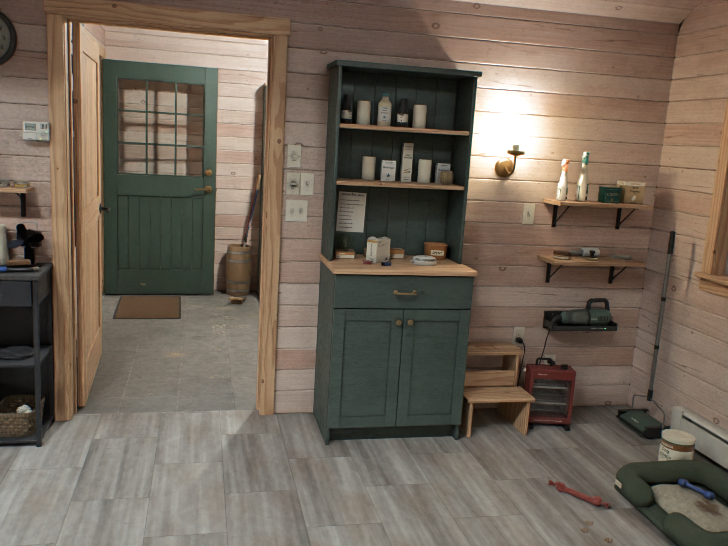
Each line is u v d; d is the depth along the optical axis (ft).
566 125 13.022
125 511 9.378
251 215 21.685
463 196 12.034
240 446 11.504
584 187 12.805
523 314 13.584
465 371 12.814
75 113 11.702
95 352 14.271
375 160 12.122
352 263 11.659
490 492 10.477
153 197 20.903
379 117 11.980
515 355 12.993
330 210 11.662
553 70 12.782
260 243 21.878
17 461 10.573
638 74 13.125
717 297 12.007
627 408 14.289
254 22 11.490
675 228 13.087
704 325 12.301
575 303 13.772
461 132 11.803
